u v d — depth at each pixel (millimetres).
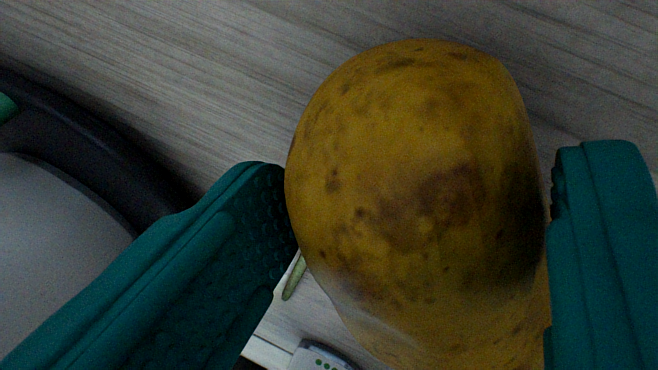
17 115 184
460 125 58
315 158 68
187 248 67
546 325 79
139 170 186
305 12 110
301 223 71
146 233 74
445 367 76
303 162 71
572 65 92
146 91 171
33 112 178
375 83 67
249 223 83
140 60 156
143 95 174
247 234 83
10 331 179
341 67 81
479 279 64
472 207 57
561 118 102
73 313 58
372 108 63
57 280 198
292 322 333
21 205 198
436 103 60
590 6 82
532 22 88
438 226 58
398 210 58
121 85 175
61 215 206
